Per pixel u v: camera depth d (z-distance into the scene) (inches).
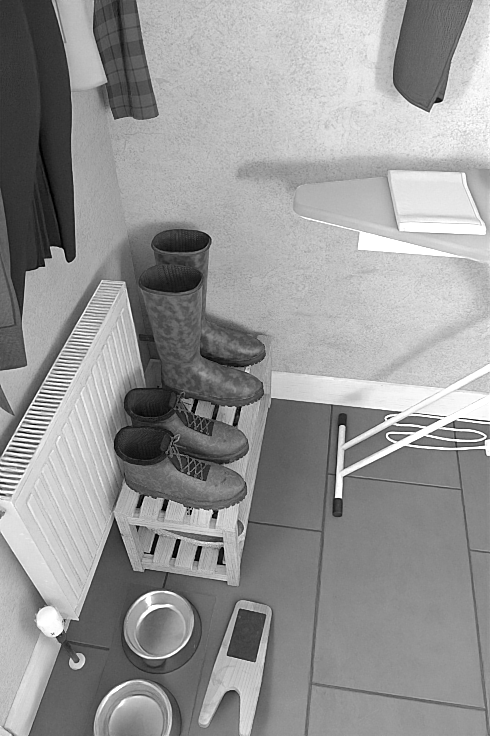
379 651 54.05
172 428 54.14
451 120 49.79
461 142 50.97
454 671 52.54
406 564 60.37
